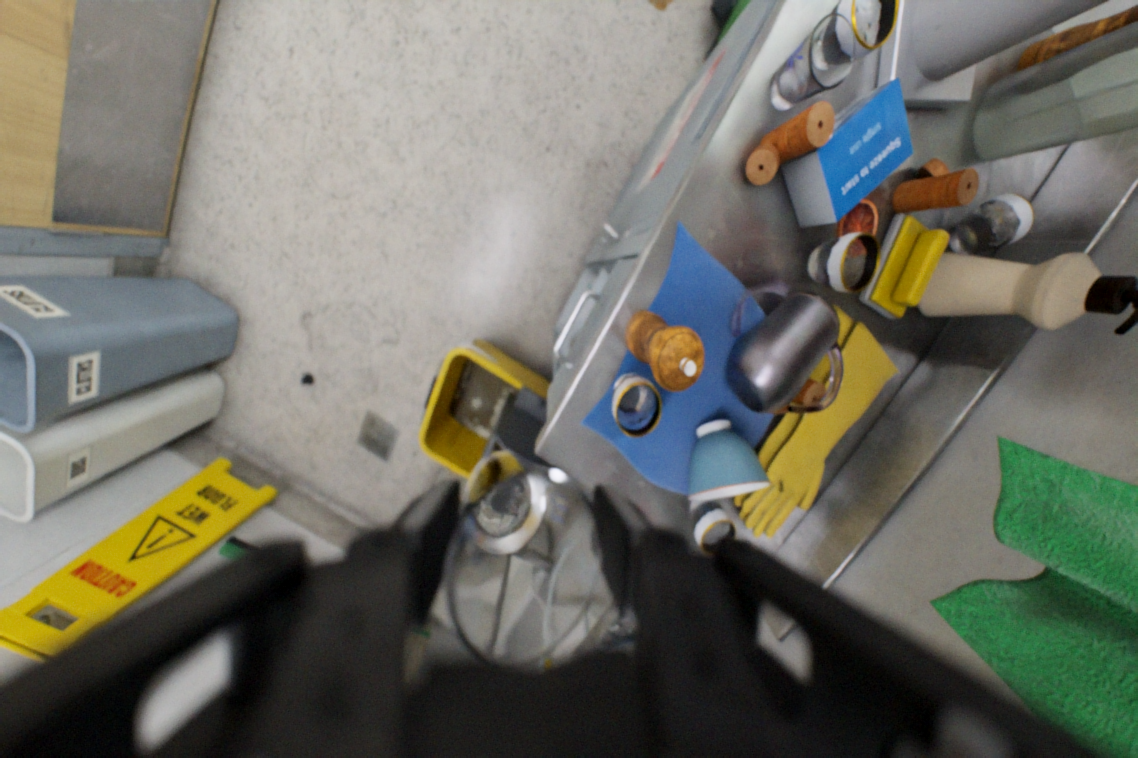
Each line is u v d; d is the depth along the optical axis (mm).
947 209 331
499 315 1200
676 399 366
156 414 920
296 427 1245
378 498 1375
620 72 1005
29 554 678
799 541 433
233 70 889
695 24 980
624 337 340
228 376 1158
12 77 561
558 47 969
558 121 1033
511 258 1146
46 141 644
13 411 623
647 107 1043
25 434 646
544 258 1157
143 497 920
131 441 871
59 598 643
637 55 994
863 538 363
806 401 306
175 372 928
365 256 1092
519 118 1019
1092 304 221
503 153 1045
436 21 916
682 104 655
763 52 273
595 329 422
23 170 629
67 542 738
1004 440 170
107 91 705
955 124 305
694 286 330
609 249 646
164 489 973
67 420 723
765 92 283
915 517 336
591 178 1094
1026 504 156
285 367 1172
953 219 335
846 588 368
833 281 300
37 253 707
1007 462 168
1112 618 132
